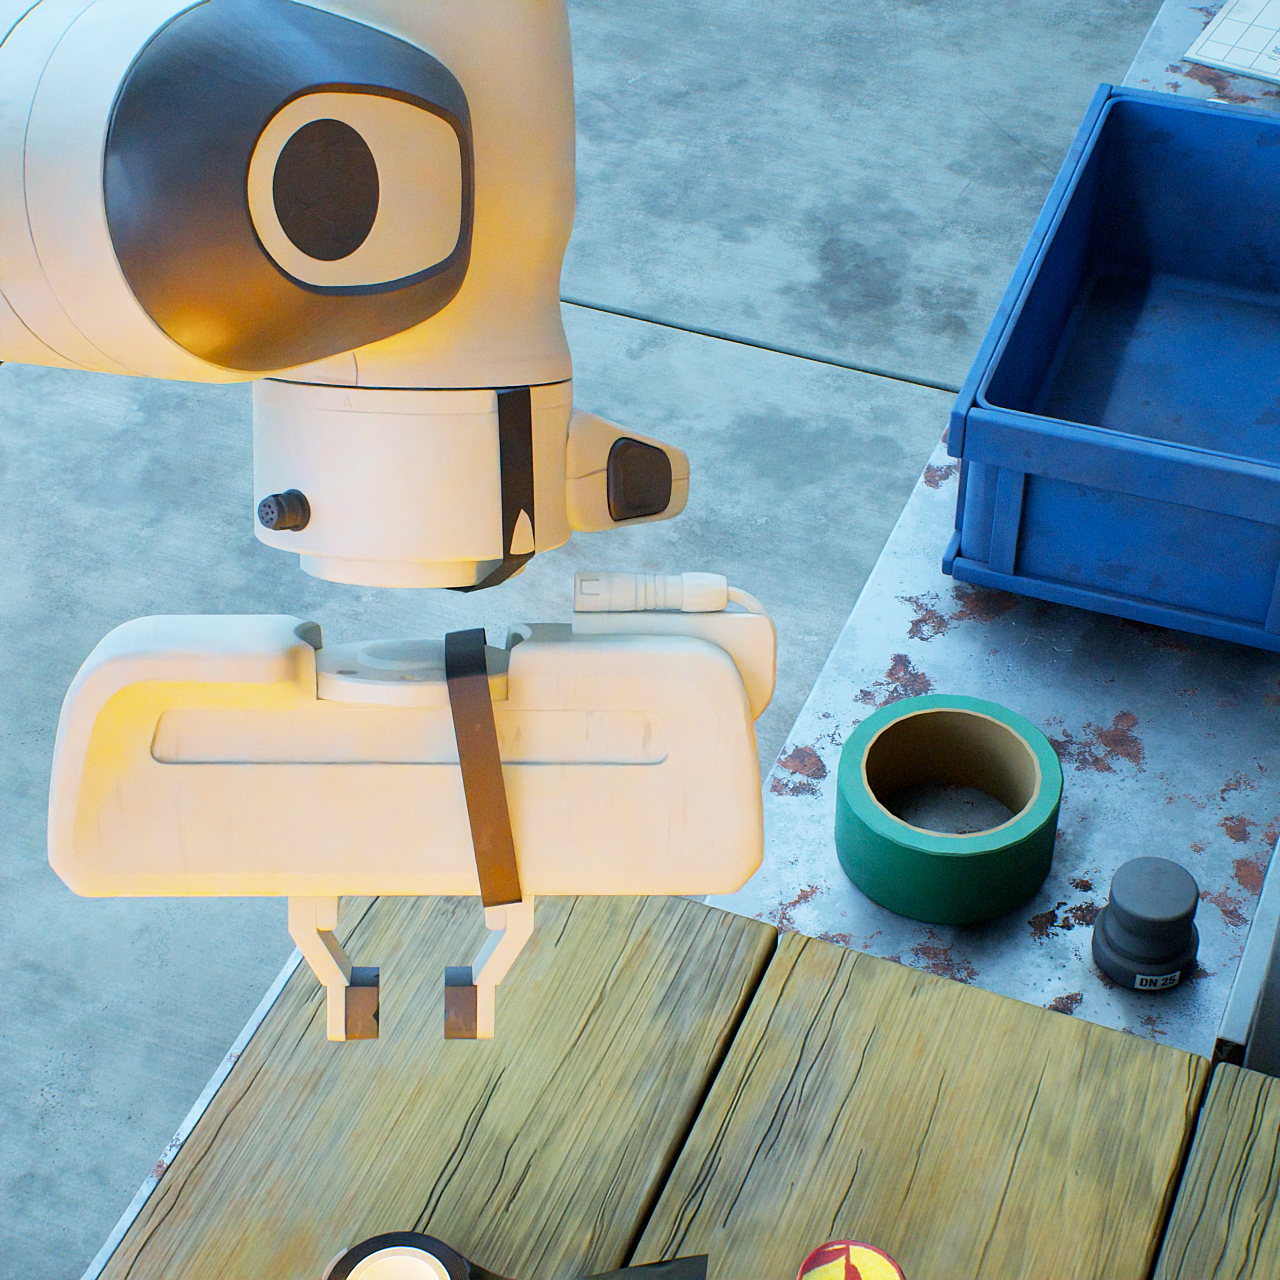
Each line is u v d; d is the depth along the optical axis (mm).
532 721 721
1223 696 1248
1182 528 1227
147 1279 798
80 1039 1985
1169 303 1457
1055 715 1241
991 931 1146
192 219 585
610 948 886
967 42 2986
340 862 723
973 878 1127
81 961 2039
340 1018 741
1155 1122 832
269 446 694
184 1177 824
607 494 732
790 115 2887
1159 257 1465
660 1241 803
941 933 1146
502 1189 818
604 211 2762
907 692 1253
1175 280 1469
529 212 677
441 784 720
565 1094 843
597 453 724
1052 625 1285
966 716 1178
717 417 2511
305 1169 824
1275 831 1186
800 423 2502
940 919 1147
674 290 2660
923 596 1302
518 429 685
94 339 615
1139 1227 805
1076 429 1207
